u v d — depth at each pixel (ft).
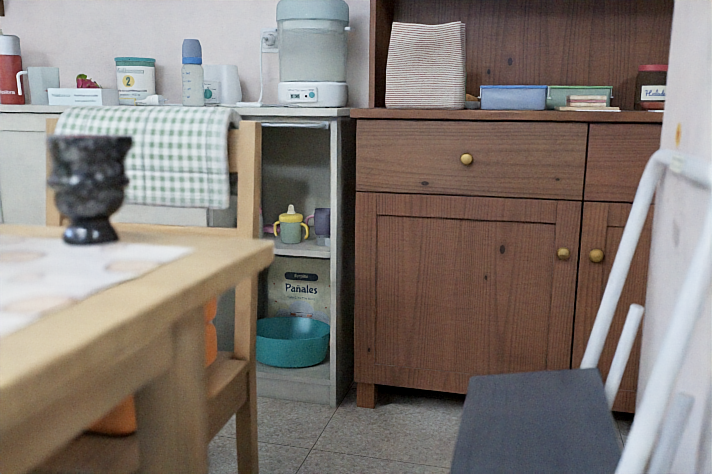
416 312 6.188
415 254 6.088
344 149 6.352
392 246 6.129
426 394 6.910
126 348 1.492
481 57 6.885
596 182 5.561
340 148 6.214
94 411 1.767
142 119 3.750
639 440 2.195
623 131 5.437
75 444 2.835
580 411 2.952
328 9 7.224
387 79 5.879
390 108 5.923
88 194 2.147
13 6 8.172
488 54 6.862
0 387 1.136
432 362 6.238
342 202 6.390
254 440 3.939
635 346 5.752
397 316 6.241
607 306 3.356
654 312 3.244
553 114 5.501
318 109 5.960
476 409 3.160
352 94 7.329
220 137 3.623
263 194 7.733
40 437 1.570
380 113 5.855
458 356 6.165
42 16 8.098
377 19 6.321
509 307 5.962
